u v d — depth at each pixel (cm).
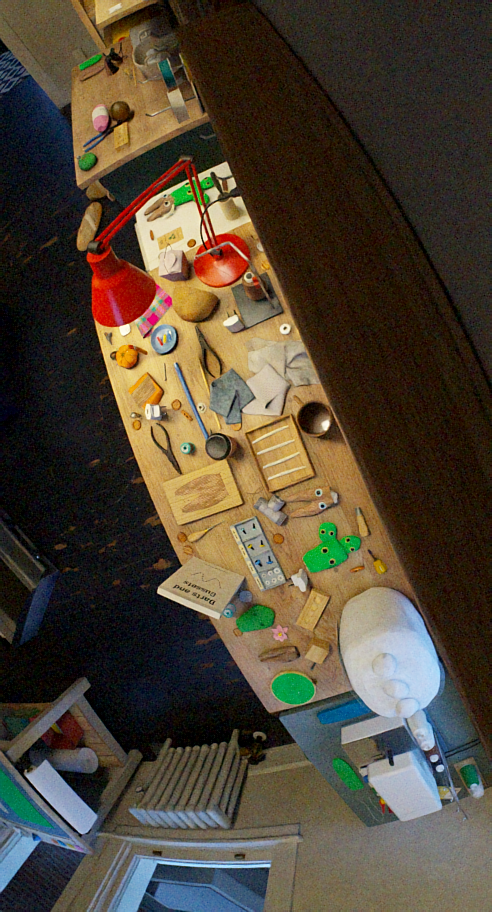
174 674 165.1
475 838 72.1
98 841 83.6
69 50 140.7
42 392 172.6
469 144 8.1
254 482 96.4
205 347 97.1
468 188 9.4
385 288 14.2
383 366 14.1
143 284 58.7
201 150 111.3
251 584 94.9
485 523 13.8
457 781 90.7
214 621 94.3
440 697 93.0
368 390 14.0
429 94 8.2
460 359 14.1
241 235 99.7
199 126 99.6
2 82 188.7
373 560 95.4
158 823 98.3
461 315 14.2
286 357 96.0
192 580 81.8
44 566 159.1
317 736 92.2
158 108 92.2
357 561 95.4
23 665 163.2
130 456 171.1
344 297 14.2
